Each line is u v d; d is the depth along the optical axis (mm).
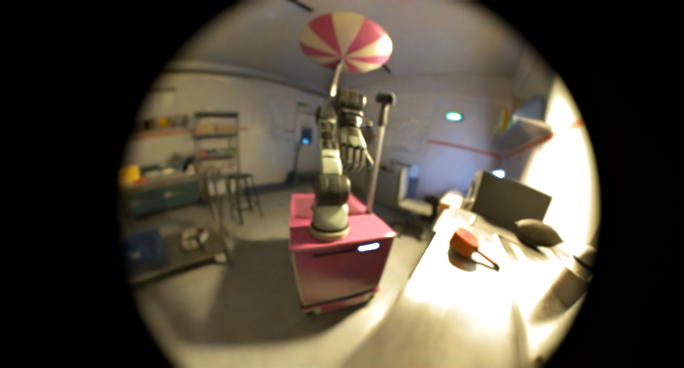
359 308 868
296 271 551
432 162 2433
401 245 1674
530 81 520
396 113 2619
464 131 1880
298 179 4040
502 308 92
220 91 1581
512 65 760
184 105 1158
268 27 855
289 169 3638
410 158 2711
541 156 532
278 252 1266
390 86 2489
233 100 1878
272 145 3018
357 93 326
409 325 92
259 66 1786
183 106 1152
